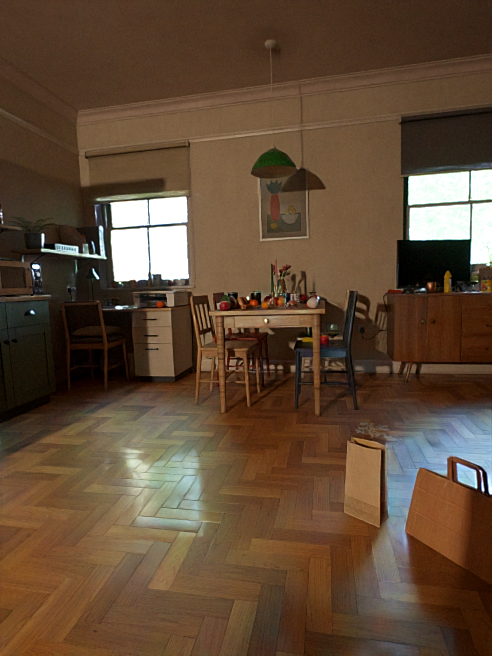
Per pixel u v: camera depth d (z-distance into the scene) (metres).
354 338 3.916
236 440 2.303
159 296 3.748
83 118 4.184
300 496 1.669
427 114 3.517
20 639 1.024
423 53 3.291
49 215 3.812
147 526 1.494
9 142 3.337
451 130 3.529
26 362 2.945
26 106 3.534
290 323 2.652
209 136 3.953
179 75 3.499
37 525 1.525
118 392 3.489
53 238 3.864
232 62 3.326
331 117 3.727
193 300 3.006
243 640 0.998
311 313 2.559
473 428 2.362
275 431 2.425
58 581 1.225
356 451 1.480
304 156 3.815
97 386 3.739
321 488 1.728
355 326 3.901
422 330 3.361
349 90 3.670
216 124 3.948
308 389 3.371
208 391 3.418
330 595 1.133
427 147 3.579
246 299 3.034
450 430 2.343
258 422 2.595
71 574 1.253
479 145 3.495
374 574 1.209
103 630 1.042
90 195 4.305
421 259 3.435
